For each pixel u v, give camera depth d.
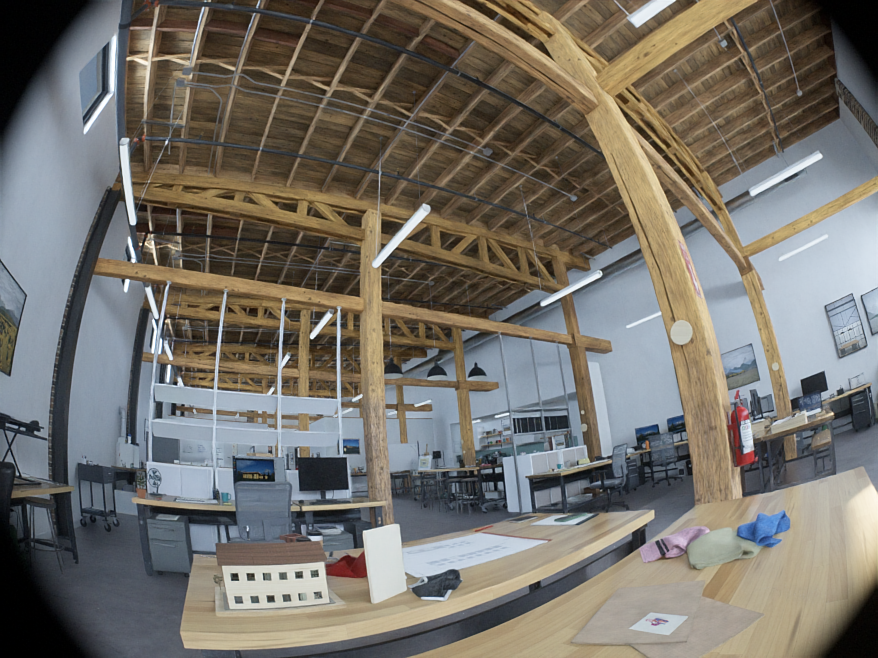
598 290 9.755
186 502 2.576
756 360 5.999
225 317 8.256
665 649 0.361
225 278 4.429
